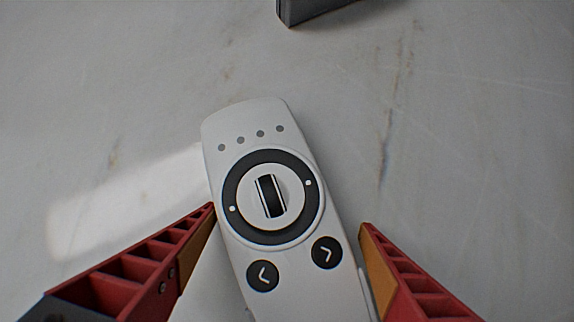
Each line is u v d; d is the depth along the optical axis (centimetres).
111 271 6.7
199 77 16.0
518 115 16.1
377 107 15.8
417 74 16.7
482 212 13.9
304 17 17.0
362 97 15.9
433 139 15.2
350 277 10.6
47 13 18.1
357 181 14.3
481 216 13.8
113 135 14.7
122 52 16.6
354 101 15.8
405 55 17.1
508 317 12.0
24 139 14.4
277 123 12.6
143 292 5.8
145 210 13.4
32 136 14.5
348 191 14.1
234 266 10.7
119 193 13.7
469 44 17.9
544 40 18.9
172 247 8.2
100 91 15.6
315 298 10.0
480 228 13.6
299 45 17.0
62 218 13.0
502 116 16.0
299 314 9.8
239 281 10.5
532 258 13.0
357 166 14.6
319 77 16.3
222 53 16.6
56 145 14.4
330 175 14.4
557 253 13.1
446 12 18.9
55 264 12.2
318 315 9.8
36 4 18.6
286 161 11.9
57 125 14.8
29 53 16.7
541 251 13.2
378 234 11.6
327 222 11.2
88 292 5.9
